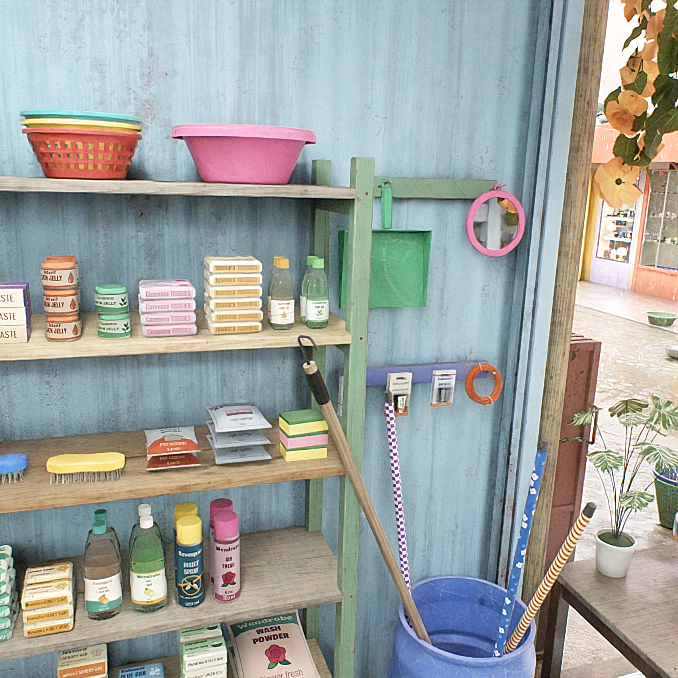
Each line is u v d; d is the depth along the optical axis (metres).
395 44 1.630
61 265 1.229
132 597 1.449
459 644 2.009
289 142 1.331
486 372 1.899
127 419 1.642
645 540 3.413
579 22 1.706
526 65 1.747
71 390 1.576
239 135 1.257
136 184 1.203
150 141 1.510
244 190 1.265
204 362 1.660
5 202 1.449
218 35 1.503
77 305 1.270
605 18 1.798
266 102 1.562
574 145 1.864
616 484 4.065
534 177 1.786
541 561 2.175
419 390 1.874
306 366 1.280
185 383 1.666
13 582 1.402
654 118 1.598
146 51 1.466
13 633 1.381
